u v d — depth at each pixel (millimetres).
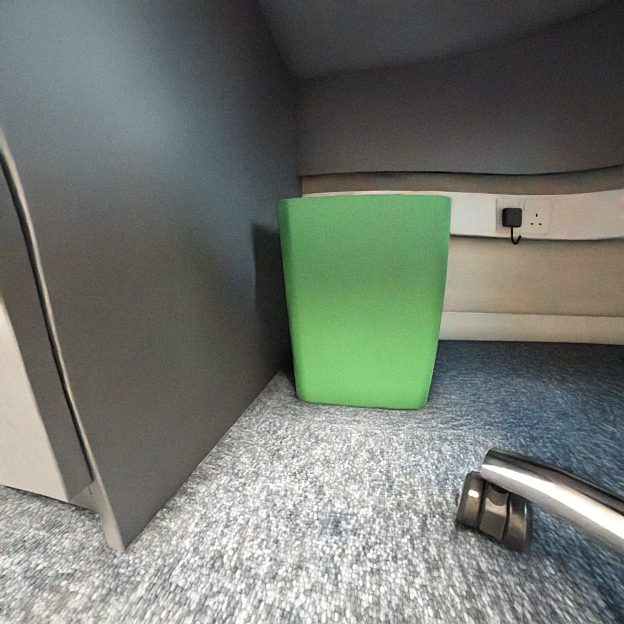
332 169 646
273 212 528
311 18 428
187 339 295
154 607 165
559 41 475
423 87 545
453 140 558
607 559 189
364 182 717
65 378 158
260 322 489
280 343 593
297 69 562
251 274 448
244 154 396
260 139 446
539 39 480
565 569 181
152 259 238
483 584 171
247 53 371
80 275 167
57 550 201
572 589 172
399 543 201
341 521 229
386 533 212
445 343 716
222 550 200
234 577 179
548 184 592
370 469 299
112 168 183
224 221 359
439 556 188
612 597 171
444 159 574
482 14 435
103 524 192
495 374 508
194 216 295
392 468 297
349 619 155
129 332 215
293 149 629
